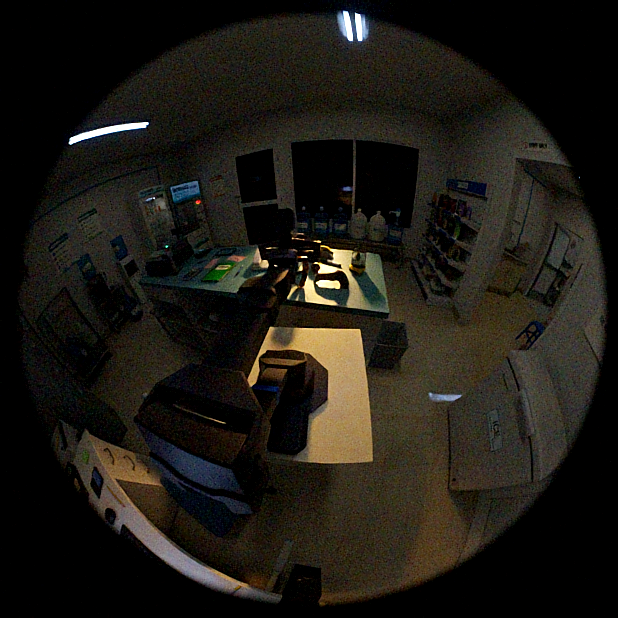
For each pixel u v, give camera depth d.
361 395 0.427
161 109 0.589
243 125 1.855
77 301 1.070
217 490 0.062
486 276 1.235
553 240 1.001
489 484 0.252
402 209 2.453
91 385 0.975
